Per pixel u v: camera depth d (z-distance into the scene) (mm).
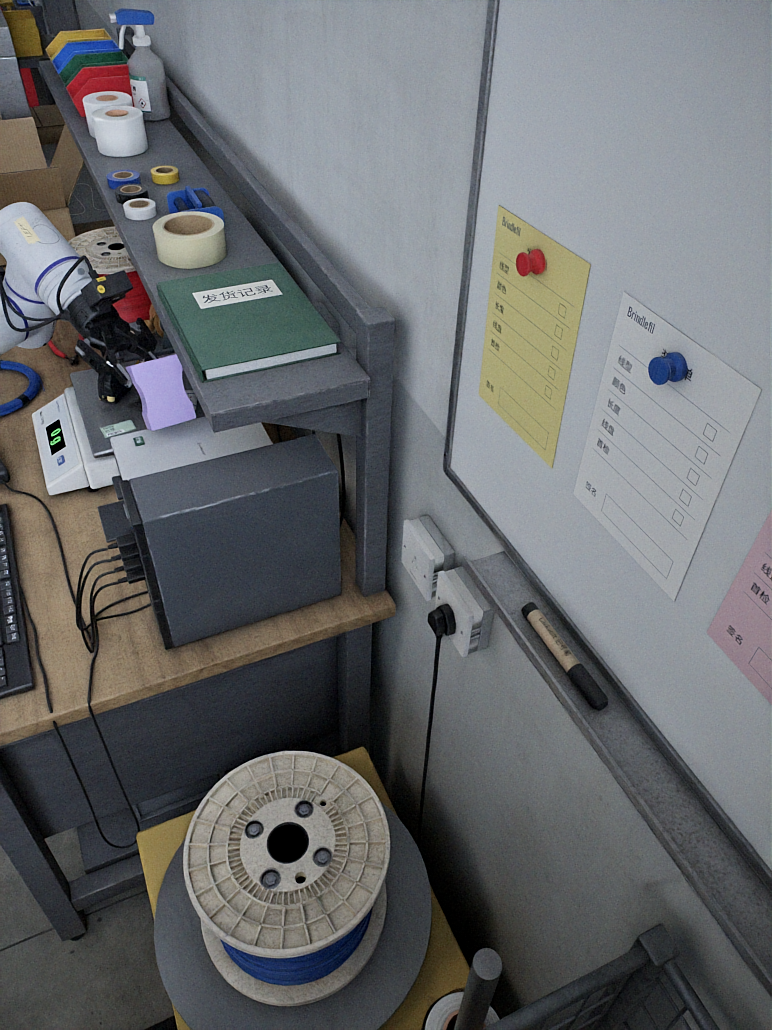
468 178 816
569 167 646
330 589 1328
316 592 1318
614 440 682
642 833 836
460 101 793
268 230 1546
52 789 1410
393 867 1348
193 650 1266
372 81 962
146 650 1264
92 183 2849
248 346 1057
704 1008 736
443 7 778
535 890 1156
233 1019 1179
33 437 1666
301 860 1143
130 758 1446
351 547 1446
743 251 509
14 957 1664
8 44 2156
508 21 670
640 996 827
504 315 795
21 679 1201
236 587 1232
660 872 823
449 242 888
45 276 1333
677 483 622
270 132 1376
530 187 702
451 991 1257
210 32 1560
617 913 936
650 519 665
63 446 1551
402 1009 1237
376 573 1328
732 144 496
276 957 1059
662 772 719
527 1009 731
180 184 1528
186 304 1138
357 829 1187
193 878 1129
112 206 1442
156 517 1085
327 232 1243
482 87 723
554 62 630
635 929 906
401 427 1168
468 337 879
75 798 1454
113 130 1593
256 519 1159
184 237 1239
